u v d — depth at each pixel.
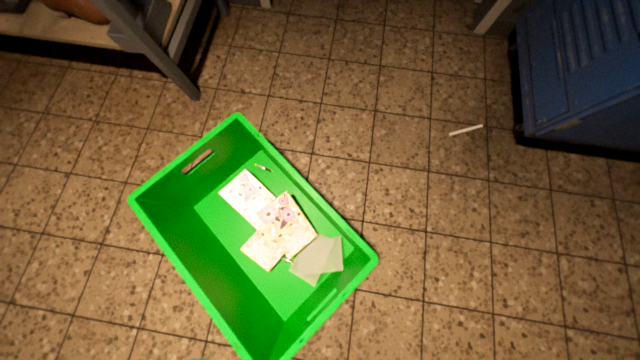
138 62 0.972
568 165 0.843
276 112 0.906
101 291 0.738
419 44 0.990
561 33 0.679
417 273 0.748
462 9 1.041
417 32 1.008
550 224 0.787
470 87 0.932
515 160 0.849
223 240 0.767
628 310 0.717
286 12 1.041
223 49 0.988
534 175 0.833
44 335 0.706
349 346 0.694
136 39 0.621
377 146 0.866
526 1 0.857
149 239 0.780
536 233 0.779
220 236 0.771
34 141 0.878
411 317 0.714
